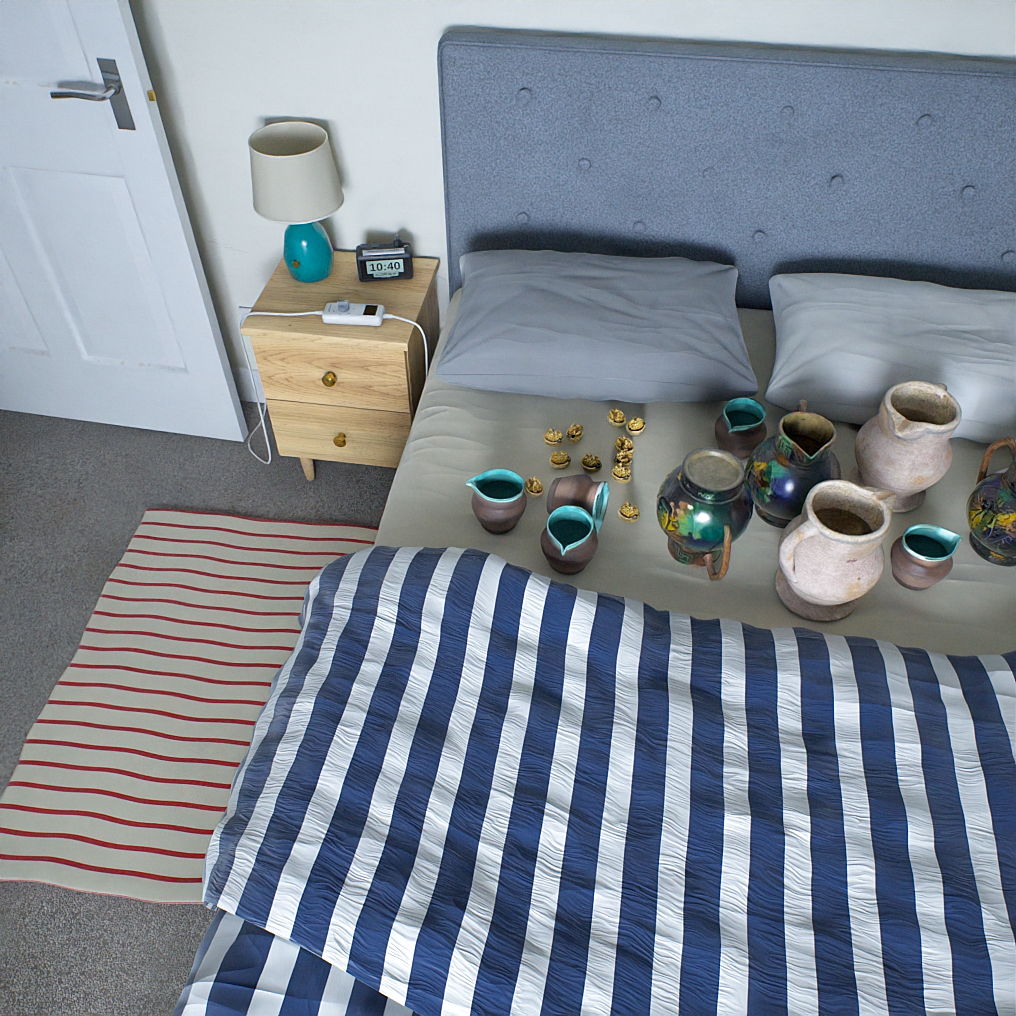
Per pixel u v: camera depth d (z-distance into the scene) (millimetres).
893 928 1099
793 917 1117
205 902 1223
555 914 1120
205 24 1984
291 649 2149
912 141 1842
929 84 1766
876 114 1814
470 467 1746
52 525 2427
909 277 2058
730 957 1075
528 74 1865
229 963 1100
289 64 2020
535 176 2021
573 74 1850
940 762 1253
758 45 1848
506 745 1271
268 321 2117
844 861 1158
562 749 1263
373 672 1354
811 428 1578
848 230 1997
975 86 1756
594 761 1248
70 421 2715
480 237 2156
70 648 2157
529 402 1883
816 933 1099
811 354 1758
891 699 1308
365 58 1986
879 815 1199
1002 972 1070
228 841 1210
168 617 2212
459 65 1875
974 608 1520
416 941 1069
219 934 1148
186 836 1837
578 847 1175
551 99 1893
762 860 1158
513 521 1597
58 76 1929
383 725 1289
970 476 1736
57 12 1826
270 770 1269
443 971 1056
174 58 2050
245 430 2644
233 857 1181
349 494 2509
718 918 1114
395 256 2183
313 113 2095
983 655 1404
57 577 2305
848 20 1791
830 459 1555
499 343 1767
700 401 1886
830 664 1354
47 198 2154
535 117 1926
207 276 2477
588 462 1722
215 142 2184
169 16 1983
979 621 1502
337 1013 1061
